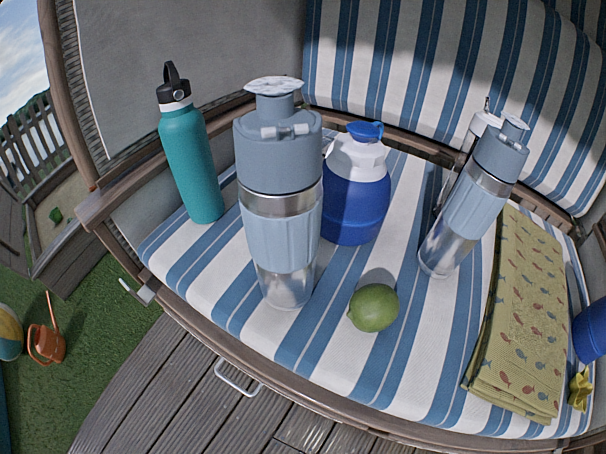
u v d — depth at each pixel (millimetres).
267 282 252
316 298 324
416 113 555
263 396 613
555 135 344
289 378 303
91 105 205
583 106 230
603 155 243
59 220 882
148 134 333
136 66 238
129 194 312
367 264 365
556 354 206
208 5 272
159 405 536
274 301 286
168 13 222
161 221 423
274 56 515
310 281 274
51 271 614
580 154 309
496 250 384
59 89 145
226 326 299
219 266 352
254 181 152
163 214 422
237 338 311
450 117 510
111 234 319
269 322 297
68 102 169
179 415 527
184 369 641
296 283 250
